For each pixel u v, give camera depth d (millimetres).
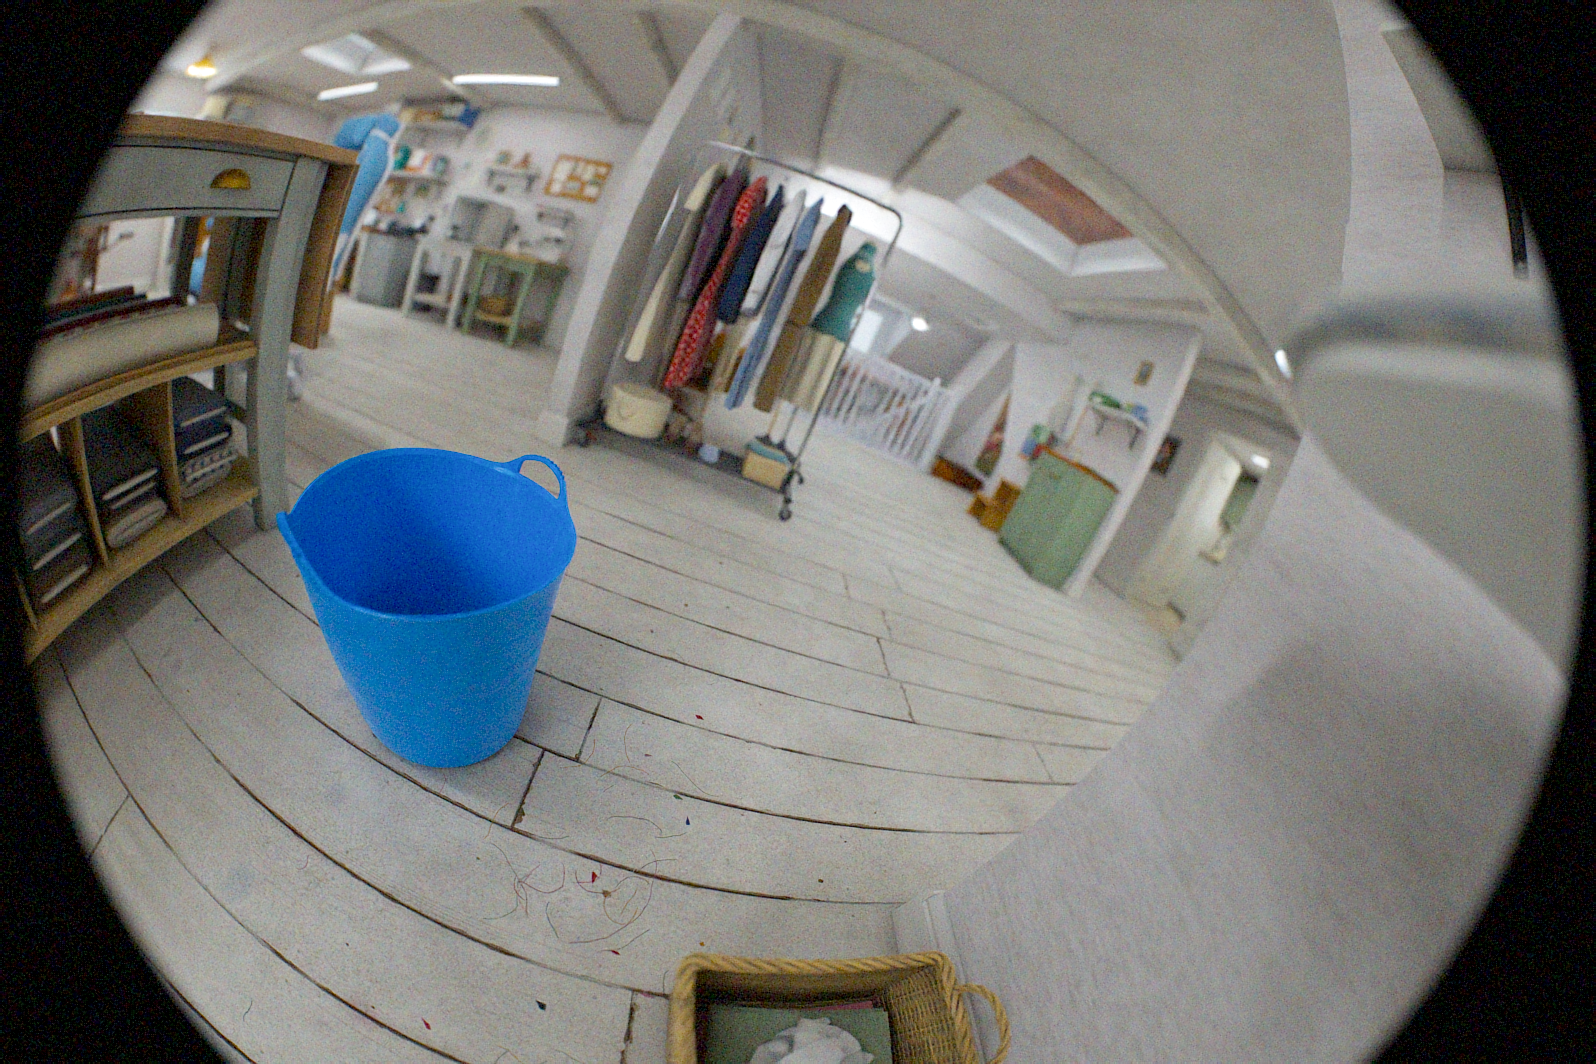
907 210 3317
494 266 3257
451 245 2614
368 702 408
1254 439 2679
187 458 345
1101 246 2556
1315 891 115
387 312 2732
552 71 1943
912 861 745
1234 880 201
